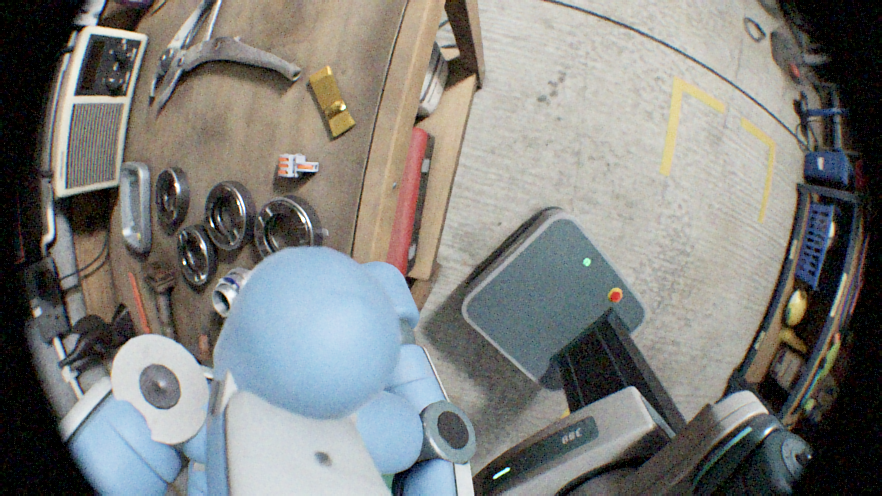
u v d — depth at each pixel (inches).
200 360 12.47
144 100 10.79
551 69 38.60
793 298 31.38
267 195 10.49
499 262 36.98
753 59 29.30
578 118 39.60
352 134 9.51
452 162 35.88
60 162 6.46
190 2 9.12
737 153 35.01
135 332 15.39
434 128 35.31
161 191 10.91
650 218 40.72
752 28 27.14
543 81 39.23
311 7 8.65
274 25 8.98
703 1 29.17
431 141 33.44
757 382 38.24
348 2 8.47
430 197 37.18
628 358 26.16
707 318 41.91
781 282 34.84
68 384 8.58
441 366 51.47
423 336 50.66
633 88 36.93
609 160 40.11
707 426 7.07
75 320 10.80
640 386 22.03
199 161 10.77
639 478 8.50
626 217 41.40
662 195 39.61
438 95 32.75
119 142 10.88
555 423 13.57
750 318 39.96
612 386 25.07
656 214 40.40
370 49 8.79
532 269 35.36
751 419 5.66
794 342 30.47
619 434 10.32
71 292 10.56
